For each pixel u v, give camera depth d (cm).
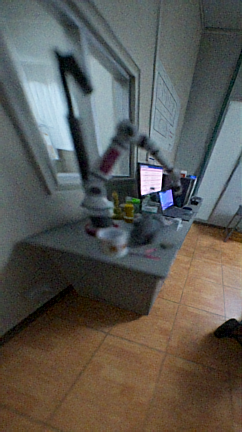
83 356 74.8
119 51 68.2
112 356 76.7
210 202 259.6
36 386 63.0
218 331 86.2
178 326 97.0
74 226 75.4
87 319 91.7
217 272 157.9
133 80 83.9
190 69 146.5
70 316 91.7
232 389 72.4
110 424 57.1
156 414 61.3
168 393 67.5
